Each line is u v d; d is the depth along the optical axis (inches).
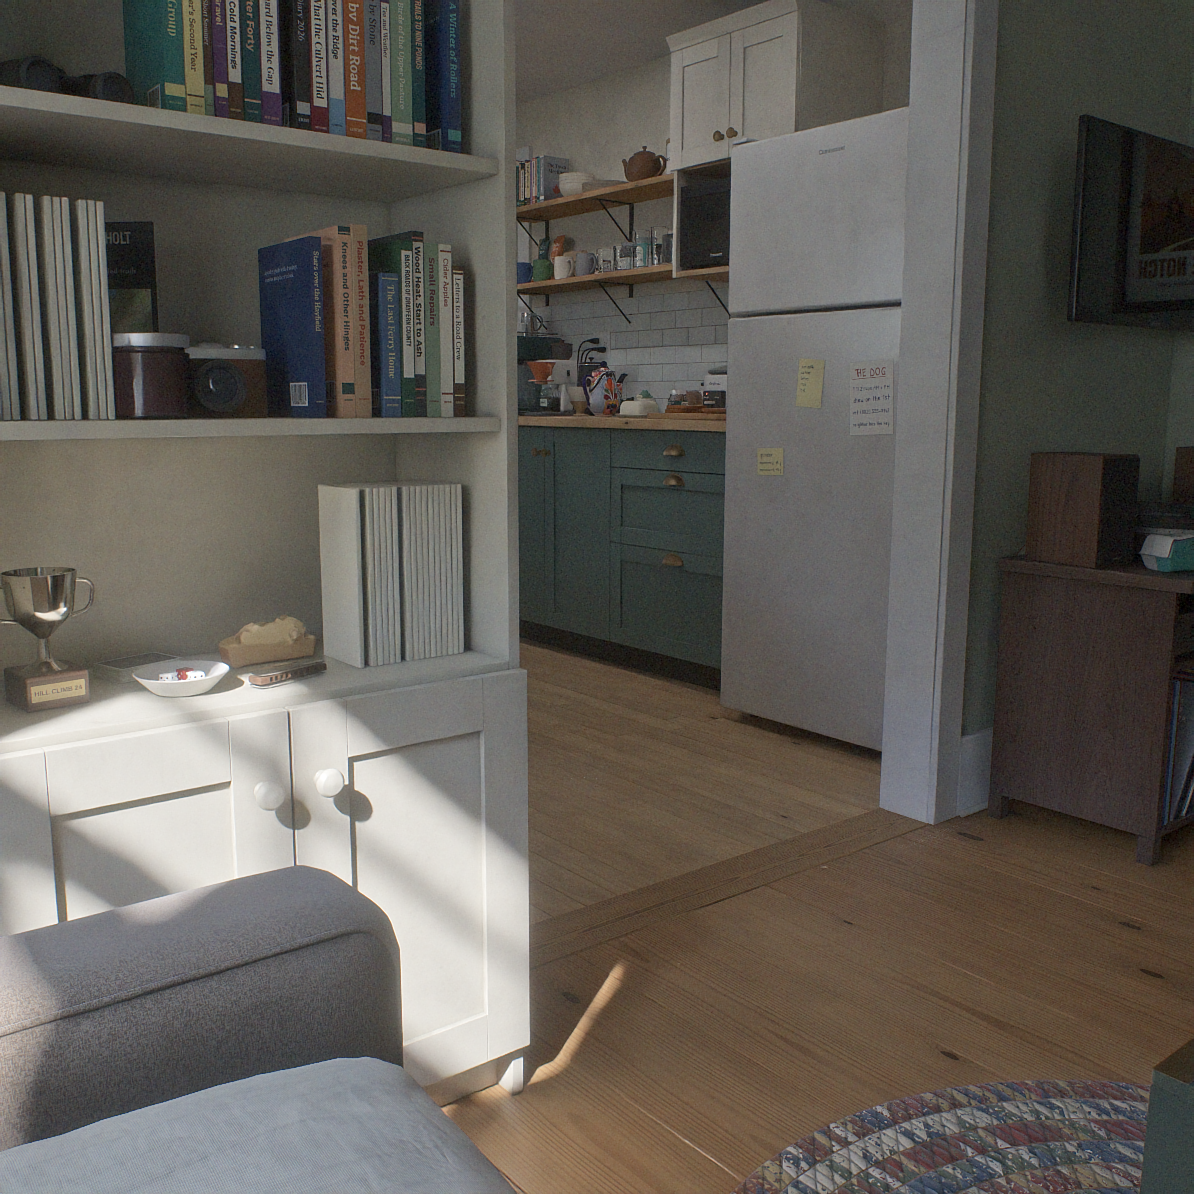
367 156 53.03
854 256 120.06
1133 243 103.67
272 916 33.23
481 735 59.63
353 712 54.66
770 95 144.29
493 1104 64.01
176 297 59.04
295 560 64.93
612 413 176.69
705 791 116.03
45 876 46.85
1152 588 94.06
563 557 175.94
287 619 60.35
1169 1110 36.34
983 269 100.63
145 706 51.46
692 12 160.58
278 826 53.00
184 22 48.74
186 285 59.27
